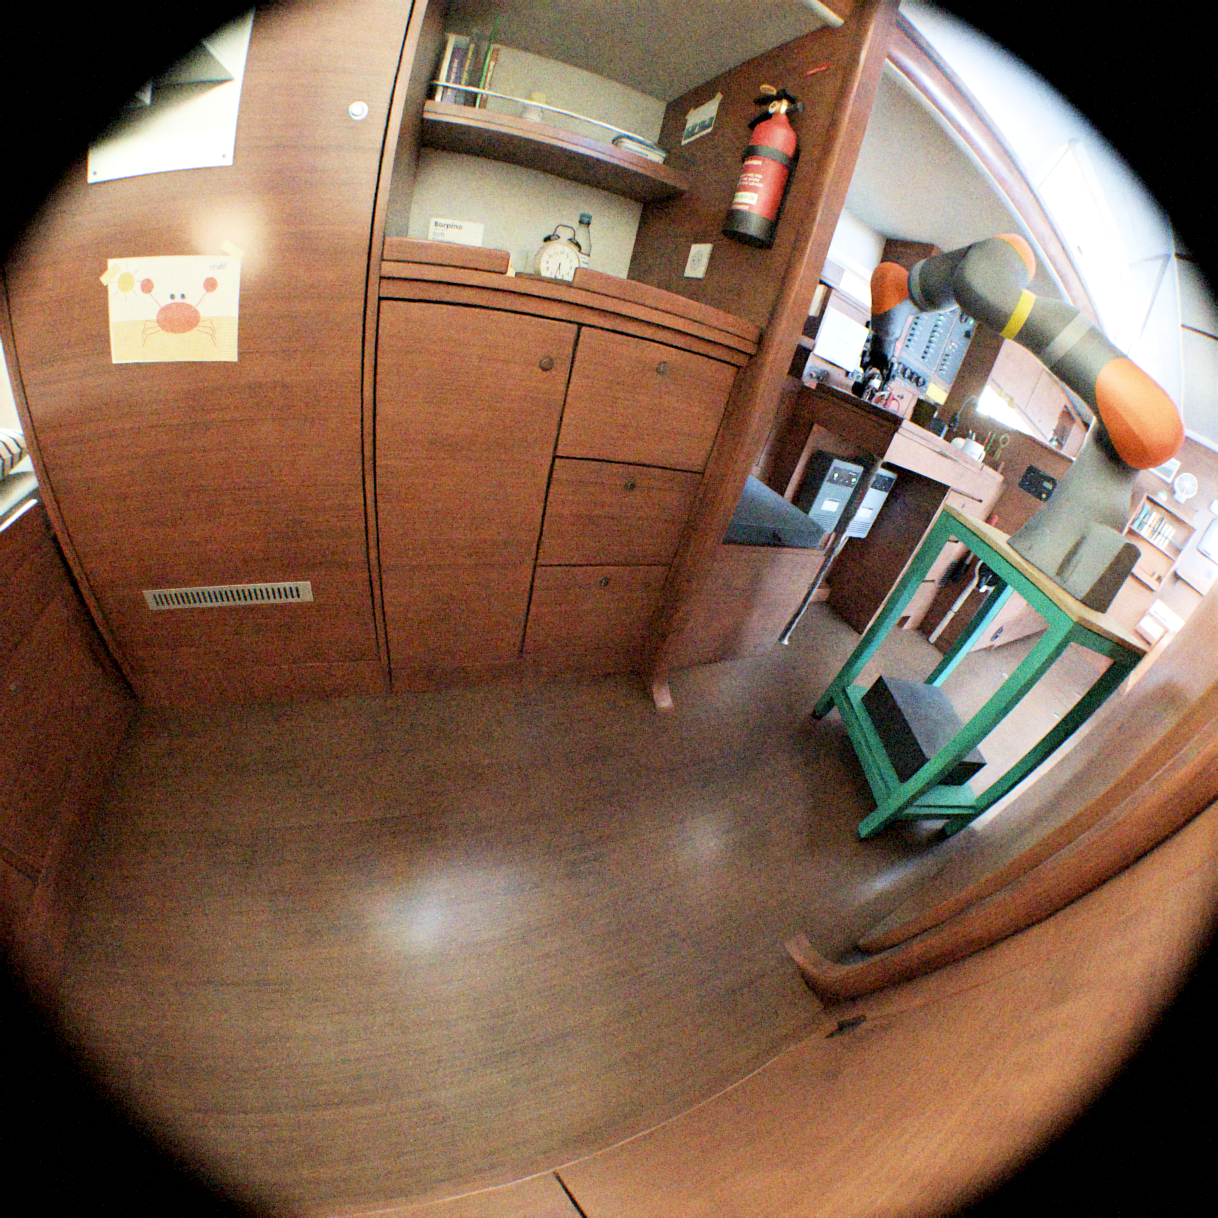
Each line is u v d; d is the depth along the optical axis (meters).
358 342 0.515
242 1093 0.309
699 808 0.912
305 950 0.509
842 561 1.769
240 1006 0.404
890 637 1.762
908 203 0.912
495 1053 0.473
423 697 0.981
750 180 0.541
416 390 0.592
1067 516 0.576
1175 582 1.755
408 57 0.281
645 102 0.801
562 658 1.090
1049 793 0.572
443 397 0.615
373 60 0.269
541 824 0.809
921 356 1.428
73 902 0.375
